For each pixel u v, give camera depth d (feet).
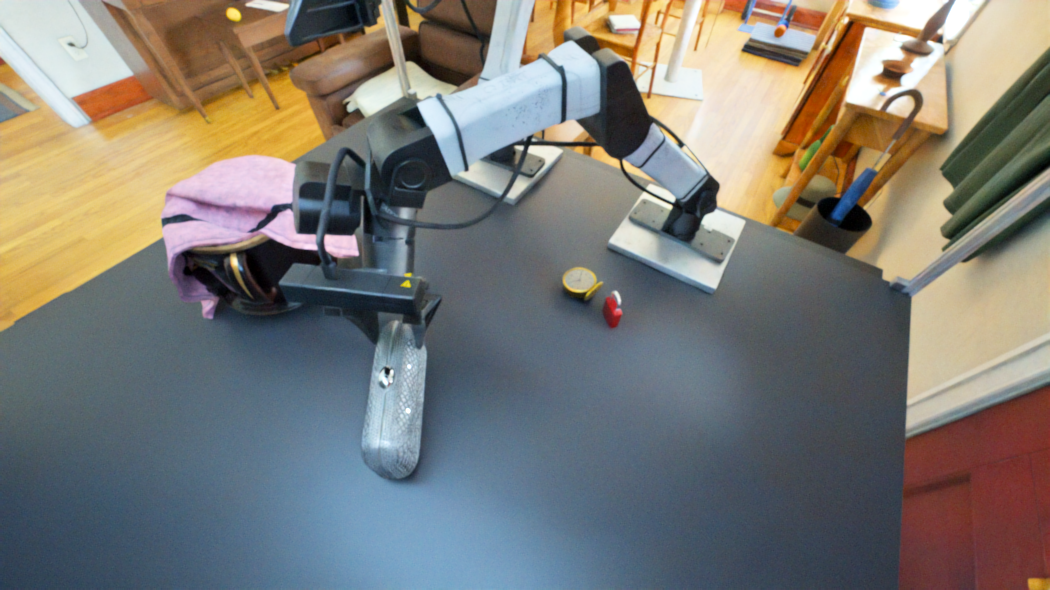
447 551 1.528
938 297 3.309
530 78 1.294
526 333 2.118
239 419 1.790
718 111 9.358
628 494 1.673
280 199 1.770
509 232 2.560
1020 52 3.958
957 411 2.548
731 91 9.966
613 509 1.637
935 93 4.792
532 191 2.811
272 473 1.664
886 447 1.836
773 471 1.753
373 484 1.655
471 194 2.765
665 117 9.100
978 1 6.368
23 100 8.370
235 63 8.272
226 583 1.442
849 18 6.409
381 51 6.058
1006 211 1.878
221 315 2.106
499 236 2.535
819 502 1.686
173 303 2.138
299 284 1.183
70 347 1.962
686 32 9.118
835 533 1.619
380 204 1.344
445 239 2.500
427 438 1.775
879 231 5.049
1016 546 1.887
